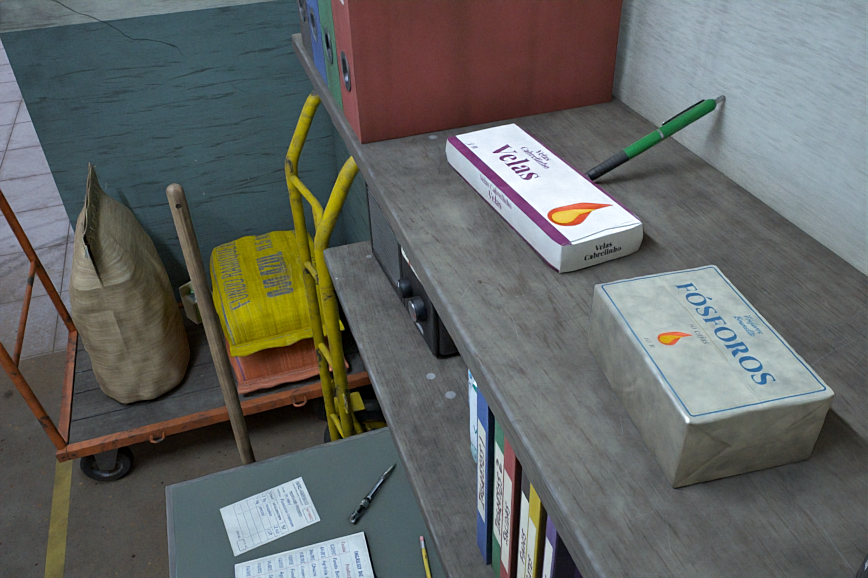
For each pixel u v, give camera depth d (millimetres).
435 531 707
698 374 346
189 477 2308
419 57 631
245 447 1425
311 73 820
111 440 2148
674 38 627
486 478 606
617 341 386
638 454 367
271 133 2499
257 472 1353
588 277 488
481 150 591
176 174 2471
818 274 484
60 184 2365
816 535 328
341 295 1014
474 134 615
